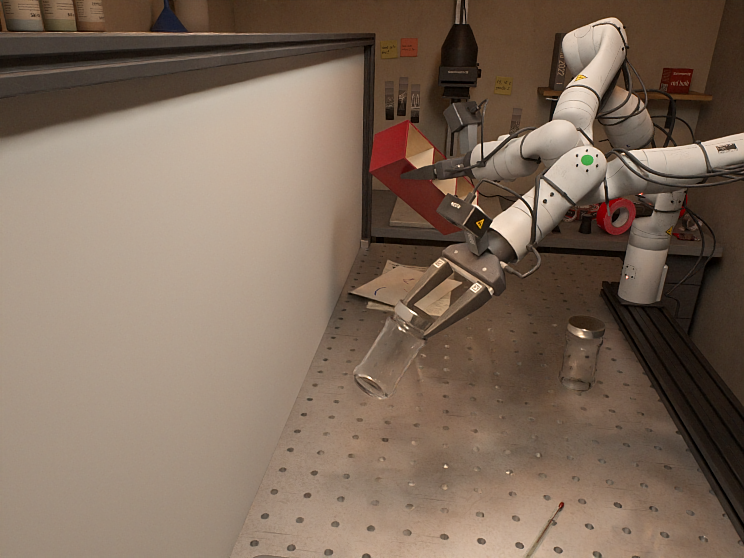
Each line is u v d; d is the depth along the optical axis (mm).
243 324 794
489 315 1505
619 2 2452
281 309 990
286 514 876
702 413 1059
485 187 2828
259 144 811
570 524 867
